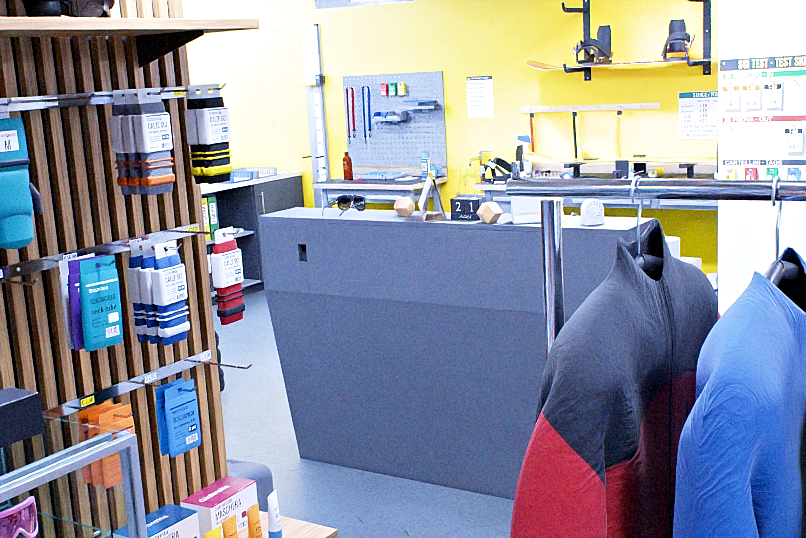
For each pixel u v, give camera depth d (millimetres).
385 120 7863
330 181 7933
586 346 1175
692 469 1092
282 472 4517
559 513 1143
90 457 2037
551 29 7150
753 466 1086
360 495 4225
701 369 1155
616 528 1203
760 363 1092
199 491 2888
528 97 7340
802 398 1198
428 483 4303
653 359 1303
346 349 4275
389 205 8162
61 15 2479
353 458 4487
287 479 4436
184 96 2809
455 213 3912
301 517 4053
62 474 1984
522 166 6849
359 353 4244
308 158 8507
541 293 3689
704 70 6639
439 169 7760
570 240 3588
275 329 4453
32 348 2490
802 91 4657
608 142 7084
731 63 4798
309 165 8515
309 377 4449
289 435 4967
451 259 3865
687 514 1098
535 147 7386
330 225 4142
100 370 2637
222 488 2899
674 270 1384
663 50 6436
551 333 1418
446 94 7693
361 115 8122
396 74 7876
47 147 2493
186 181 2878
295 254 4270
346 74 8142
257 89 8656
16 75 2411
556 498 1145
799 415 1185
